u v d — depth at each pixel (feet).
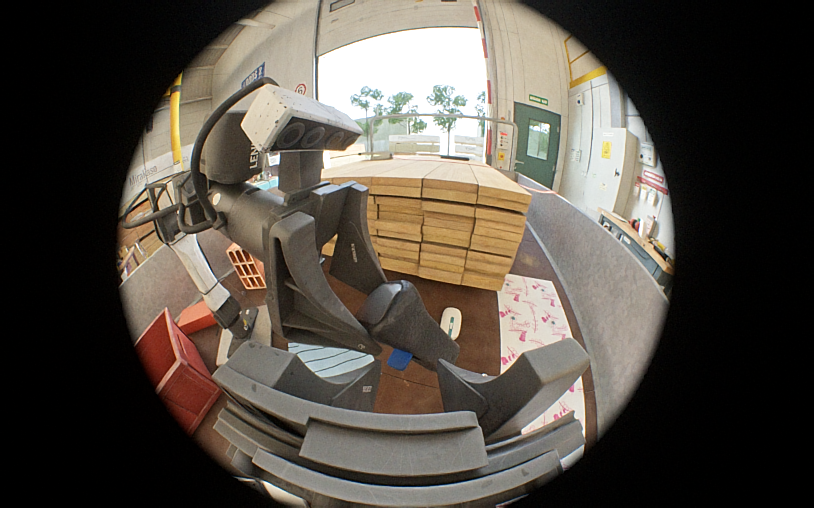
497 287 1.500
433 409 0.882
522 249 2.532
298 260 0.239
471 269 1.545
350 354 1.254
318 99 8.936
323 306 0.297
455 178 1.296
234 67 7.502
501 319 1.478
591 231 1.308
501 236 1.257
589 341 0.970
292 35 5.598
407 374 1.130
